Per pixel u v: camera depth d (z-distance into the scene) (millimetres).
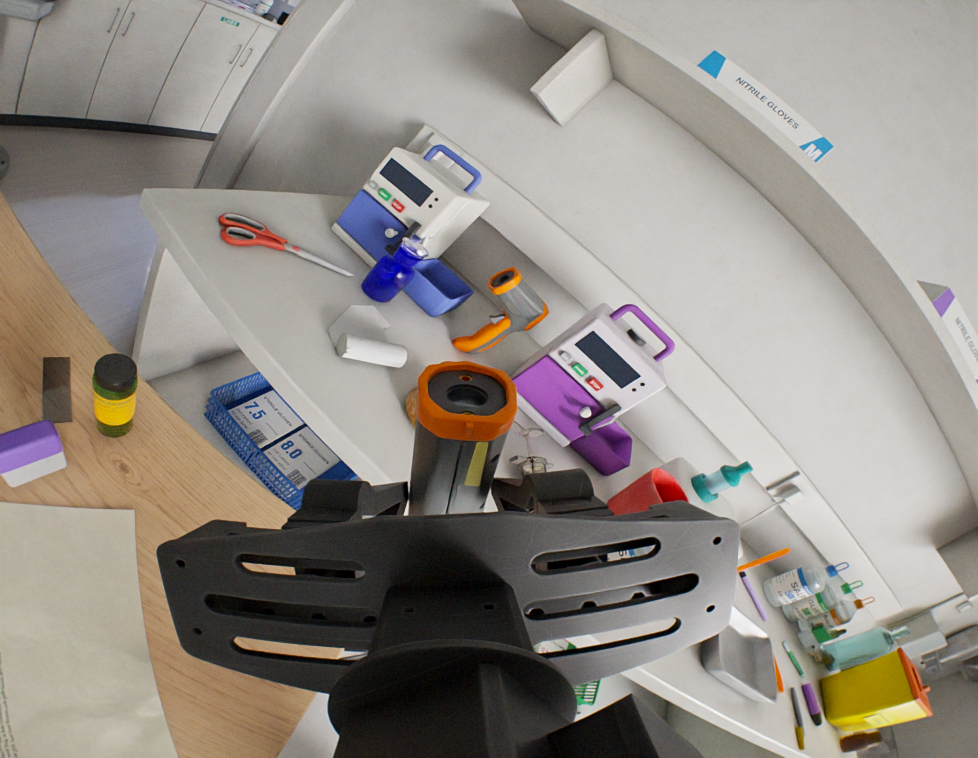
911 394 522
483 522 78
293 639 68
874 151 459
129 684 122
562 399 559
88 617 140
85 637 129
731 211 610
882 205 480
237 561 73
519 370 625
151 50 1397
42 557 147
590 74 545
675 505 98
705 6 498
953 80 330
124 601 165
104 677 116
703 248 651
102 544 184
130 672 129
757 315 638
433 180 545
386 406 427
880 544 588
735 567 76
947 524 496
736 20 486
